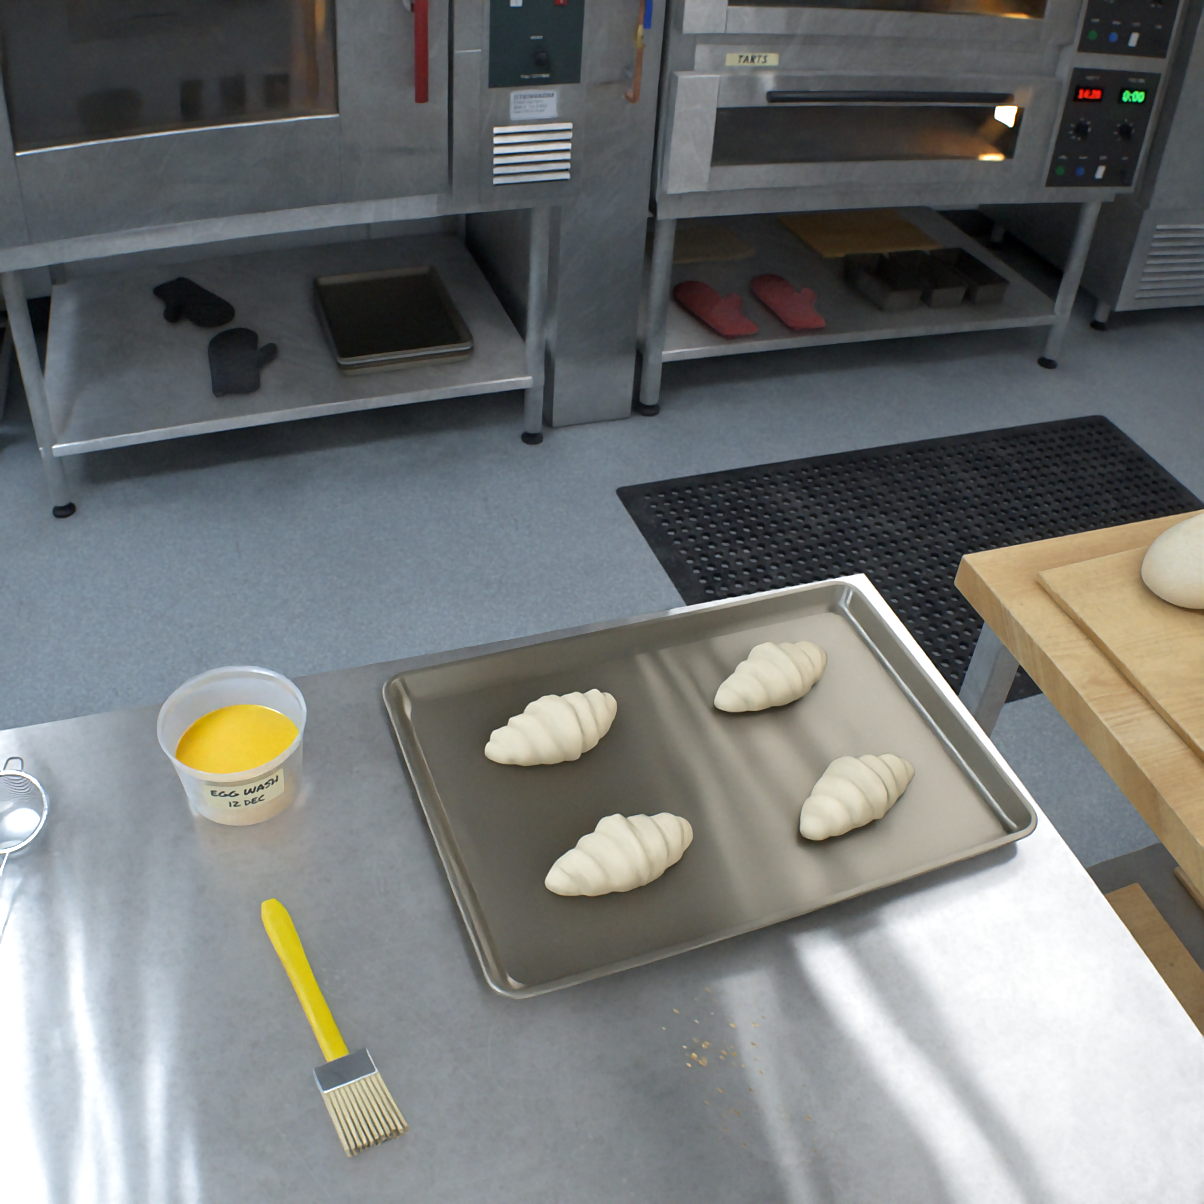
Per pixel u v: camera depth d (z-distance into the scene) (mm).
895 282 3368
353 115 2213
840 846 931
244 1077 753
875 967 849
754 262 3462
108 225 2182
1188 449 3181
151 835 901
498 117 2312
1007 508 2871
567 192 2468
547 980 826
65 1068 743
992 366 3453
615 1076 774
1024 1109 761
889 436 3107
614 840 881
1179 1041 801
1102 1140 742
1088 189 2997
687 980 835
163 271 3226
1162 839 995
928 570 2681
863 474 2941
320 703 1022
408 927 856
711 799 962
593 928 862
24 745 960
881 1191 715
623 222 2722
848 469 2952
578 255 2741
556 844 919
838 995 830
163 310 3045
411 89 2217
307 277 3218
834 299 3307
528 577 2582
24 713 2187
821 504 2834
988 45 2680
